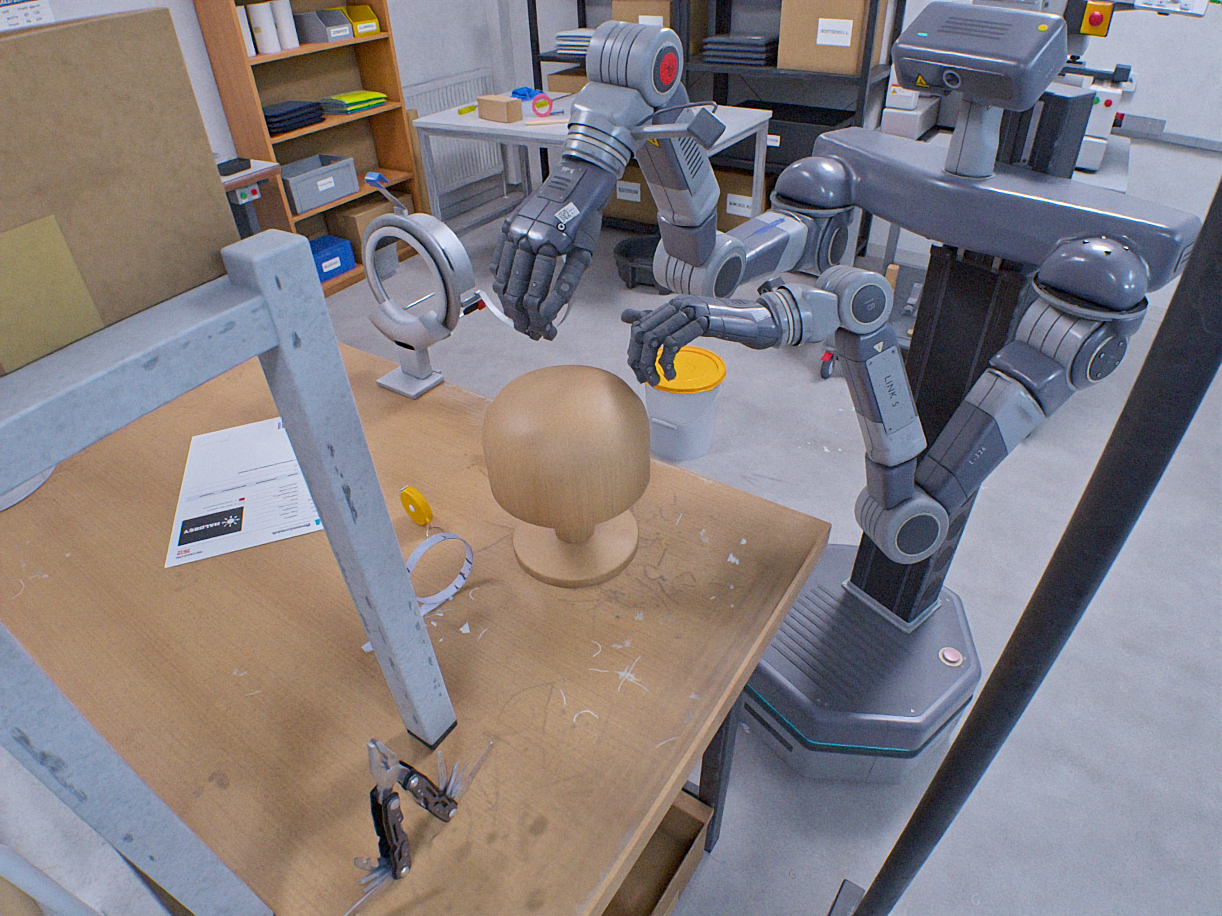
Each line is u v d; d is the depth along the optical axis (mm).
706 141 556
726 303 704
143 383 315
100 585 806
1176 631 1691
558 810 586
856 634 1445
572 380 714
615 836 566
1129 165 2779
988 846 1317
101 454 1023
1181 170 2674
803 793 1431
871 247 3628
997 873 1274
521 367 2849
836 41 2801
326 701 676
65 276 308
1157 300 2988
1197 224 746
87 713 665
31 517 911
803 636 1448
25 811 630
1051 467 2232
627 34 577
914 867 562
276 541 859
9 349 297
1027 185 833
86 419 297
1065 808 1363
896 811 1388
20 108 269
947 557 1375
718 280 836
